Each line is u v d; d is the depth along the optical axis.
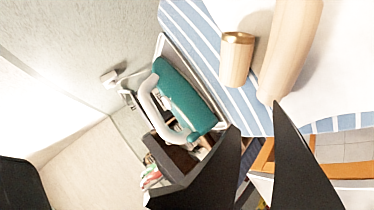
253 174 0.209
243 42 0.093
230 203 0.055
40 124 0.266
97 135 0.874
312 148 0.391
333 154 0.490
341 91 0.051
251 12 0.089
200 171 0.058
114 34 0.283
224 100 0.213
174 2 0.153
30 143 0.247
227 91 0.194
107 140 0.907
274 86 0.087
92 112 0.637
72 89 0.329
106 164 0.846
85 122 0.667
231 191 0.059
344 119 0.055
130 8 0.232
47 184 0.473
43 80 0.179
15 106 0.113
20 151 0.188
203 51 0.182
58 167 0.601
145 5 0.253
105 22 0.219
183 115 0.270
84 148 0.787
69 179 0.626
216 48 0.159
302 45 0.051
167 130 0.263
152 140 0.595
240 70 0.116
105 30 0.244
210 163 0.062
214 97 0.233
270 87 0.091
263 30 0.093
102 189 0.756
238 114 0.203
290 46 0.058
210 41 0.159
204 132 0.263
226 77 0.131
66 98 0.332
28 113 0.177
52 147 0.481
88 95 0.456
